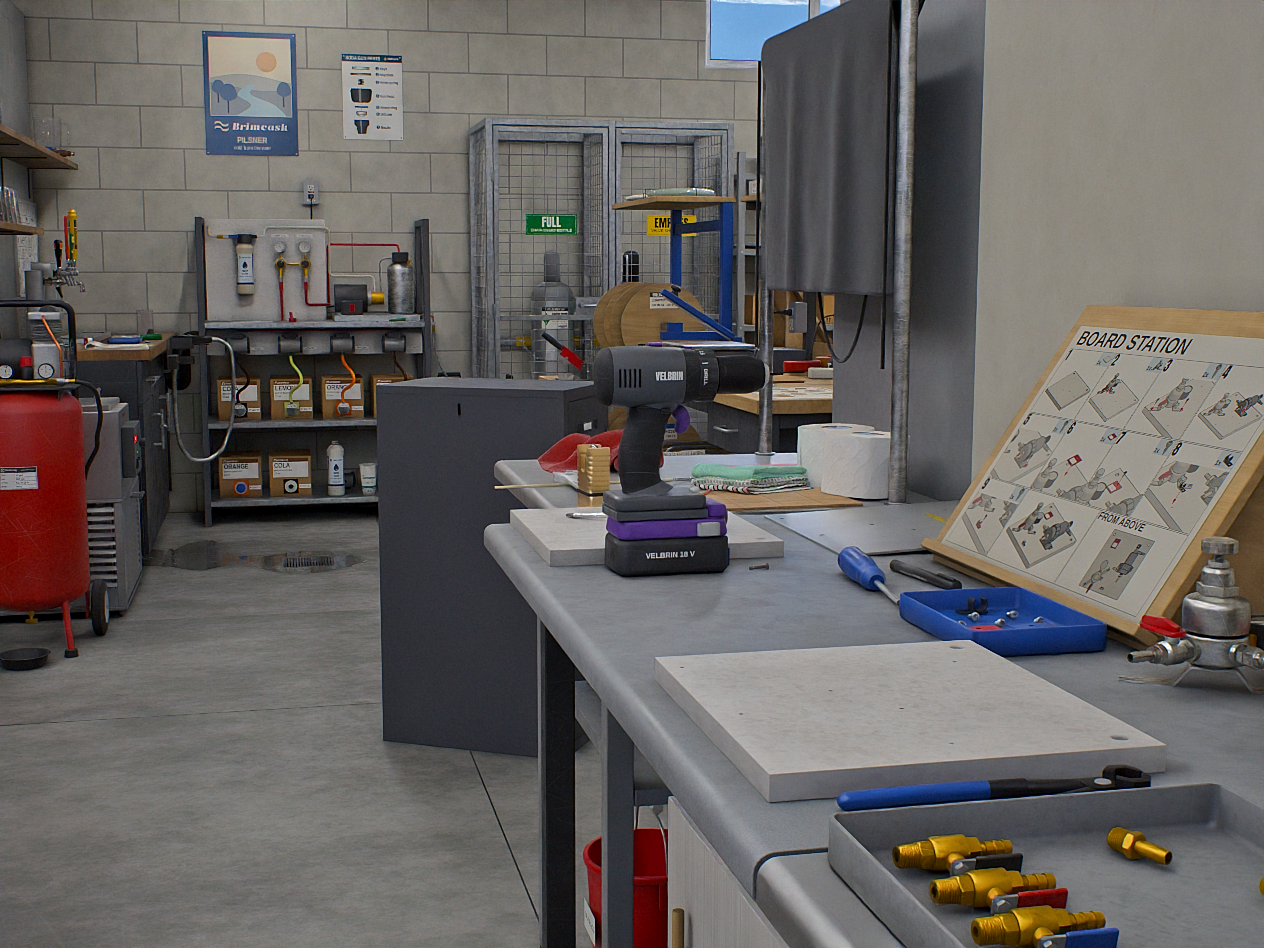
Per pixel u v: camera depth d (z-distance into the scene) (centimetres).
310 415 764.3
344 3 775.7
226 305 766.1
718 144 827.3
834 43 235.7
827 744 103.7
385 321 762.0
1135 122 175.6
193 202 771.8
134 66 757.6
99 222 763.2
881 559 180.2
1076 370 173.0
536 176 743.1
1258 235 154.3
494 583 392.2
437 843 335.3
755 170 833.7
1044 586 151.3
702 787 101.7
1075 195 189.2
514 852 330.2
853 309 265.7
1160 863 86.0
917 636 142.4
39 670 479.4
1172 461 146.7
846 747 103.0
